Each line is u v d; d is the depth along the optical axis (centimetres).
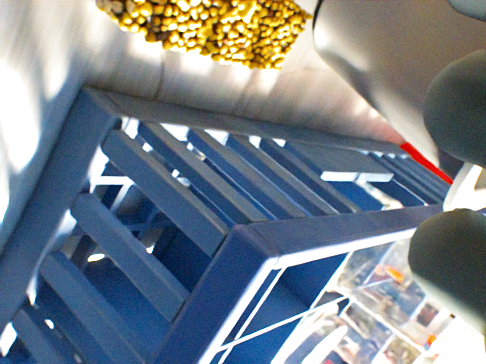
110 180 27.7
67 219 25.5
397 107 30.6
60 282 25.7
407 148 59.8
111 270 32.6
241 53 27.4
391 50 30.0
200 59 28.9
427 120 13.3
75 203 25.0
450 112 12.5
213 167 33.7
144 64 26.4
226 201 22.7
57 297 28.5
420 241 13.8
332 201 31.1
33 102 23.4
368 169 41.3
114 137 23.7
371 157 47.2
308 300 41.3
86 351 26.4
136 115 24.7
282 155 32.6
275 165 29.8
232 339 33.1
